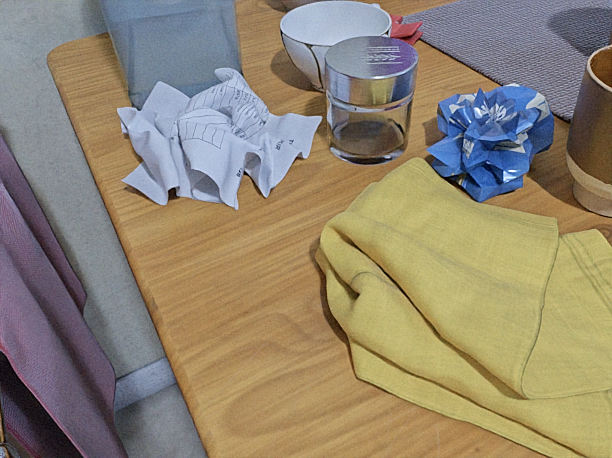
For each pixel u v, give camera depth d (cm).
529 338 23.1
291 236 33.6
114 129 44.0
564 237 31.0
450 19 56.6
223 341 28.0
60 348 34.5
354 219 28.1
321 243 28.8
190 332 28.6
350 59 35.4
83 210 74.9
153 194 36.9
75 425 31.8
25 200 47.9
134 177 37.8
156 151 35.0
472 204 34.0
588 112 29.6
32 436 29.4
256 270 31.6
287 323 28.7
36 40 58.8
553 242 30.3
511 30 54.0
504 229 31.0
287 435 24.1
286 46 43.7
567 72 47.0
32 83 61.4
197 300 30.2
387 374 25.4
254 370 26.7
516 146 34.1
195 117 35.5
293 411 24.9
